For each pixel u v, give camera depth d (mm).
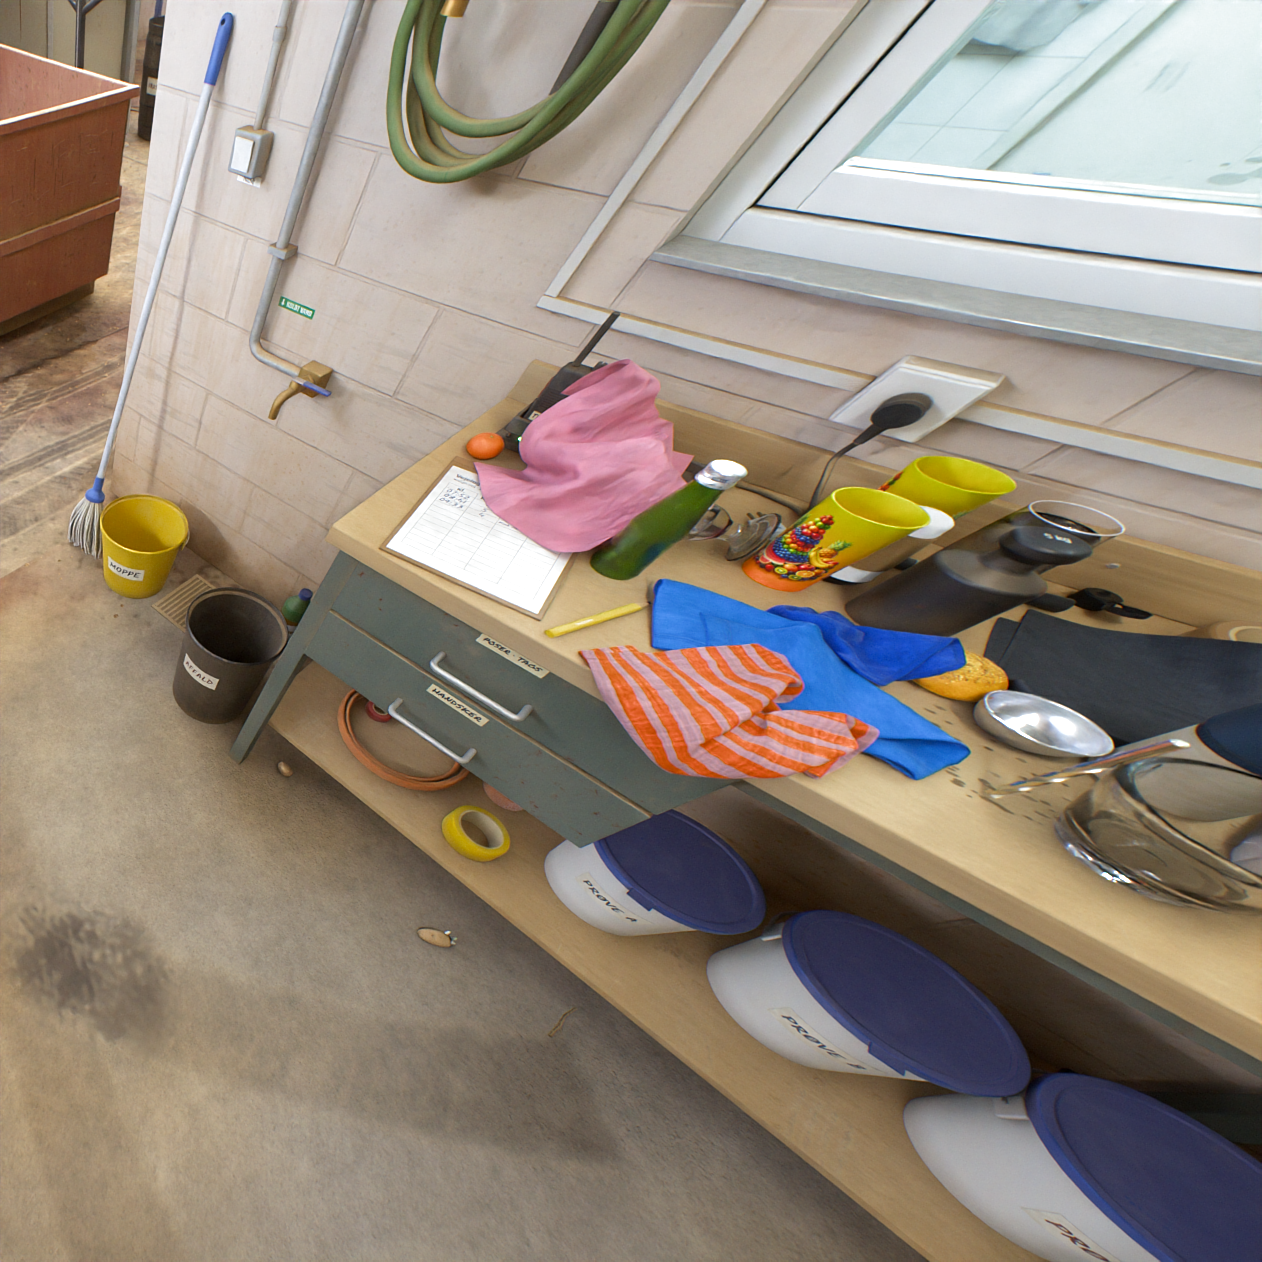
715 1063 1182
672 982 1254
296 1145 1231
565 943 1281
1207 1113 1141
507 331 1239
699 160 995
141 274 1816
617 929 1269
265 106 1354
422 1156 1235
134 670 1902
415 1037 1345
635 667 847
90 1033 1317
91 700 1826
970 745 799
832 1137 1137
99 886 1494
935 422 941
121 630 2003
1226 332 849
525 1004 1395
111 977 1379
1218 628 857
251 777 1688
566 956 1267
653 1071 1344
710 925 1129
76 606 2064
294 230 1438
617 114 1028
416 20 1061
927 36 894
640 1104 1310
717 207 1044
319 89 1287
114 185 3082
